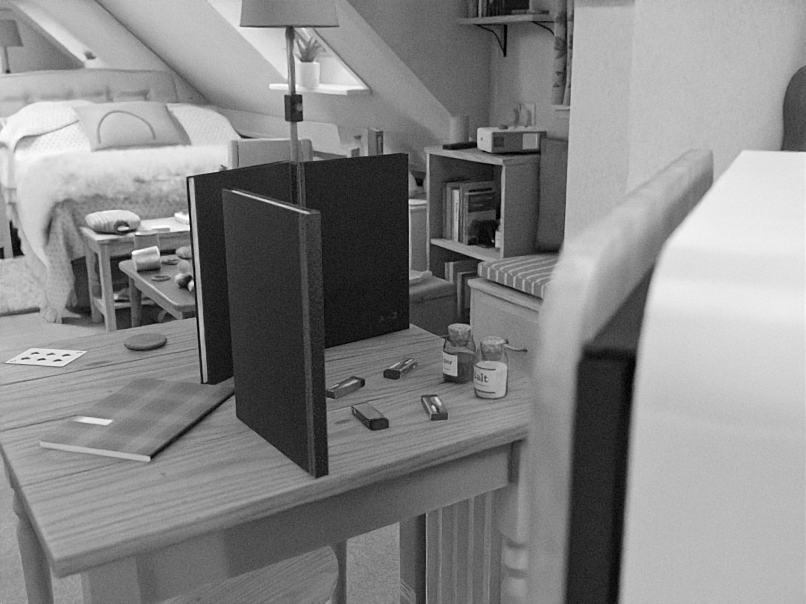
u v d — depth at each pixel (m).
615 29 0.991
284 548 0.961
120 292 3.925
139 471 0.932
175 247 3.868
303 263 0.858
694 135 1.053
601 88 1.024
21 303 4.227
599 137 1.038
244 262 0.974
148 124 5.093
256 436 1.016
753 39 1.068
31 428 1.042
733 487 0.353
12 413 1.086
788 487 0.344
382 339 1.357
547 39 3.290
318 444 0.904
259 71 4.783
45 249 4.362
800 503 0.344
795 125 1.115
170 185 4.139
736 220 0.453
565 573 0.402
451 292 3.273
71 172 4.006
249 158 3.590
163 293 2.551
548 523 0.393
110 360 1.272
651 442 0.363
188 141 5.359
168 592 0.895
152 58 5.988
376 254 1.337
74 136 5.088
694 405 0.353
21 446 0.994
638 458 0.367
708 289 0.364
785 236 0.413
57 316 4.017
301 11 2.777
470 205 3.406
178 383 1.162
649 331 0.363
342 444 0.993
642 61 0.982
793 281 0.358
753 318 0.351
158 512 0.849
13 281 4.676
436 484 1.061
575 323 0.375
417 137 4.053
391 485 1.023
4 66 5.531
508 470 1.122
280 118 5.361
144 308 4.260
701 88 1.041
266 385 0.978
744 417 0.345
